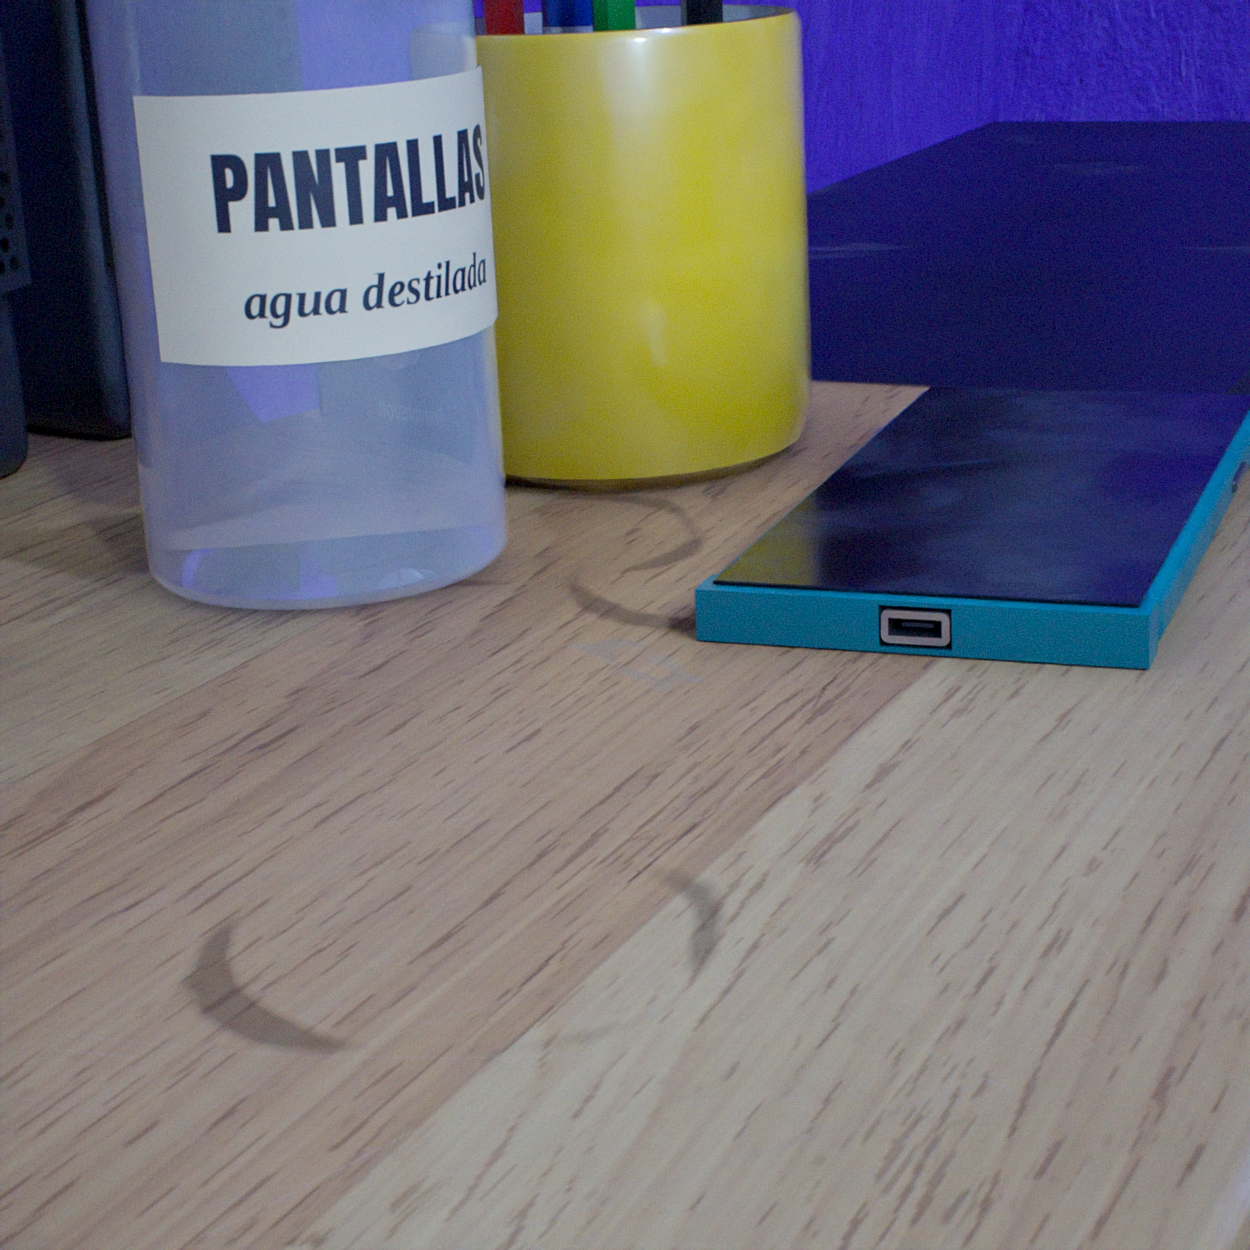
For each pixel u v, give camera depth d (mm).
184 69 573
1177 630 404
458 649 414
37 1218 245
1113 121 1403
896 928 300
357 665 408
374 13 919
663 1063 270
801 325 519
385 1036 279
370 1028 281
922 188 1178
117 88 553
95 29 423
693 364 498
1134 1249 230
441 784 354
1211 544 451
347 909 313
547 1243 236
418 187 423
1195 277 914
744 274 499
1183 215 1058
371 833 338
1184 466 467
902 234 1046
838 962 292
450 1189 246
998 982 284
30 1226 244
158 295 426
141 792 357
